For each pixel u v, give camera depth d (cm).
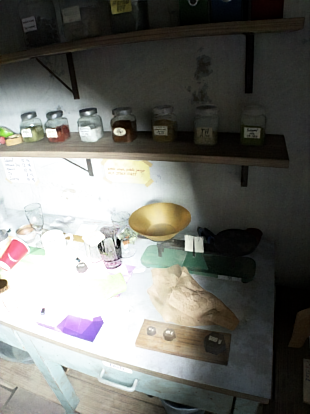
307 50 75.4
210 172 105.9
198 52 86.0
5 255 106.4
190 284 90.6
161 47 88.9
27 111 119.4
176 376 67.8
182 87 93.5
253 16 59.9
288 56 77.9
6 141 109.7
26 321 86.7
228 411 71.7
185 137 94.3
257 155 75.6
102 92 103.8
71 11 76.1
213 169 104.9
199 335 75.7
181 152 82.3
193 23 64.9
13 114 122.8
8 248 108.8
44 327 84.3
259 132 77.9
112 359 74.2
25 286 100.2
